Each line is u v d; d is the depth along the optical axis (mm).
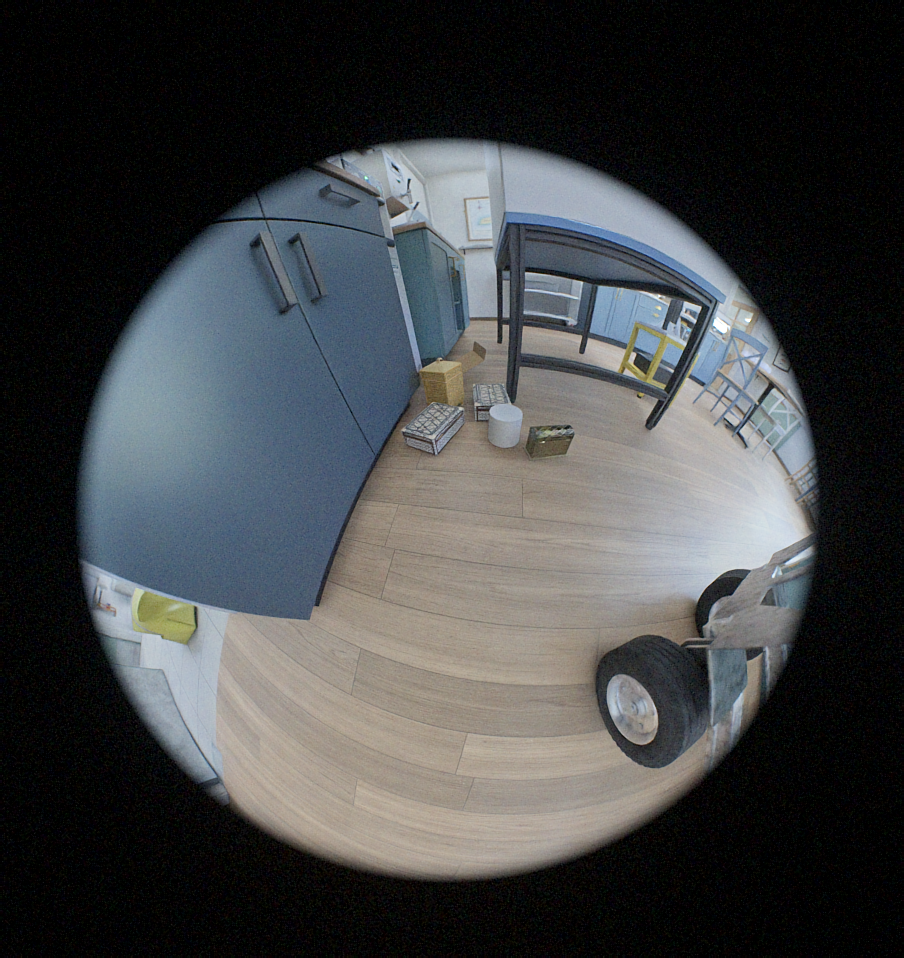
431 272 520
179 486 92
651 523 413
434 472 598
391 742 239
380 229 182
